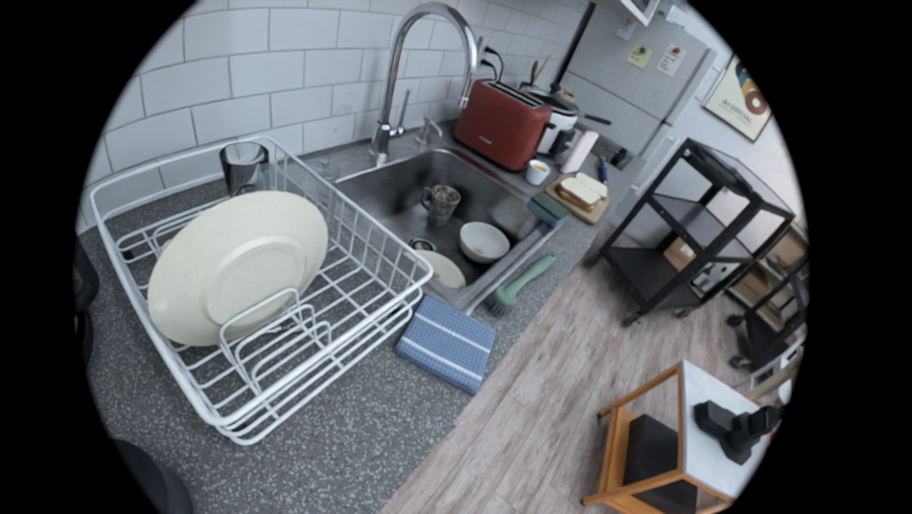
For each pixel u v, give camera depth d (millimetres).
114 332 350
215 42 433
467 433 1302
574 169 1080
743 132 1954
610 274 2364
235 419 240
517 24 1025
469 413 1362
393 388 416
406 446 373
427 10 540
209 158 554
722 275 2492
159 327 267
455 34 842
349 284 509
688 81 1244
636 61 1326
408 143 886
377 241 589
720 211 2304
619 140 1541
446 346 469
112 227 447
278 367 392
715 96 1970
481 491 1162
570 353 1740
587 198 874
